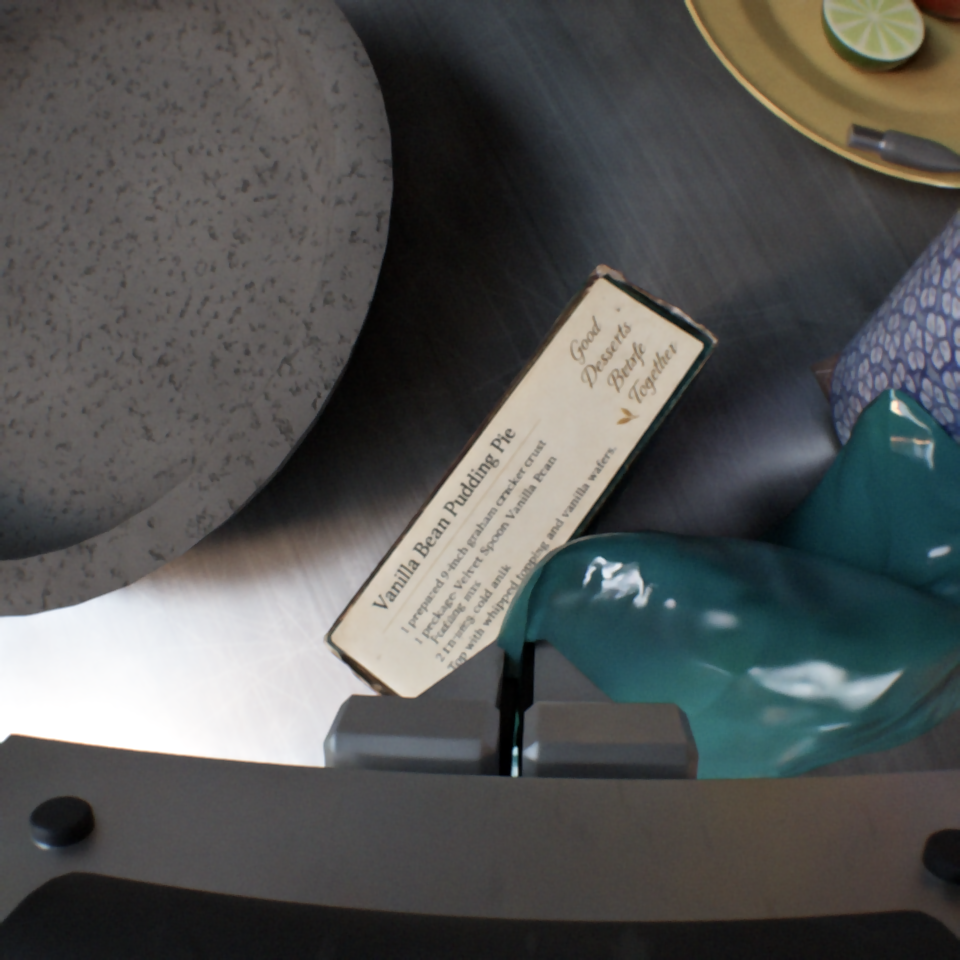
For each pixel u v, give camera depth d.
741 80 0.271
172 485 0.246
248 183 0.267
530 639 0.164
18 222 0.276
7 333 0.270
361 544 0.277
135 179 0.274
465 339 0.284
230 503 0.217
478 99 0.298
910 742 0.253
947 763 0.251
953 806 0.070
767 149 0.287
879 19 0.263
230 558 0.279
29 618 0.281
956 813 0.069
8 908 0.058
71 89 0.279
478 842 0.070
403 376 0.284
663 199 0.287
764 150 0.287
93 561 0.216
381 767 0.088
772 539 0.245
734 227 0.283
